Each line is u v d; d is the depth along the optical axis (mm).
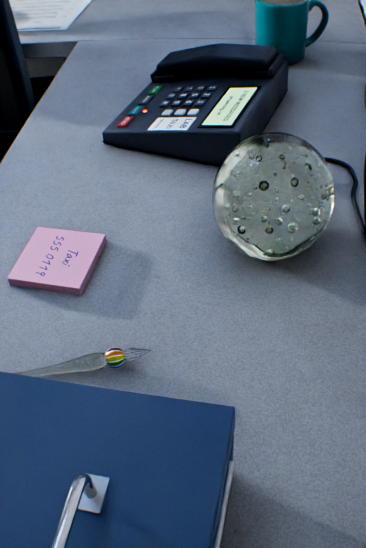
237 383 461
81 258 557
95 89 816
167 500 305
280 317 506
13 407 351
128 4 1058
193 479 313
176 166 670
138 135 676
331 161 657
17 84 947
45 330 510
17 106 967
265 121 703
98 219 611
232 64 716
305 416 437
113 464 322
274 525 379
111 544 289
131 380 469
